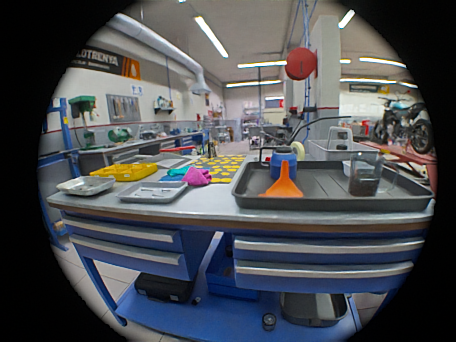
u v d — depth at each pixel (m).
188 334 0.721
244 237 0.477
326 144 1.070
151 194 0.585
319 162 0.738
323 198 0.394
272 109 6.649
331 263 0.466
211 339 0.700
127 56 2.881
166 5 2.588
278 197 0.413
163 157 1.169
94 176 0.764
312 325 0.719
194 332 0.732
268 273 0.474
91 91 2.258
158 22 3.135
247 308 0.851
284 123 4.483
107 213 0.517
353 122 8.027
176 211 0.464
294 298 0.881
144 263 0.596
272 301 0.880
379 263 0.437
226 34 4.014
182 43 4.312
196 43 4.402
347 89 8.084
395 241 0.398
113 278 1.219
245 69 7.223
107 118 2.594
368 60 5.441
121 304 0.852
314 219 0.398
